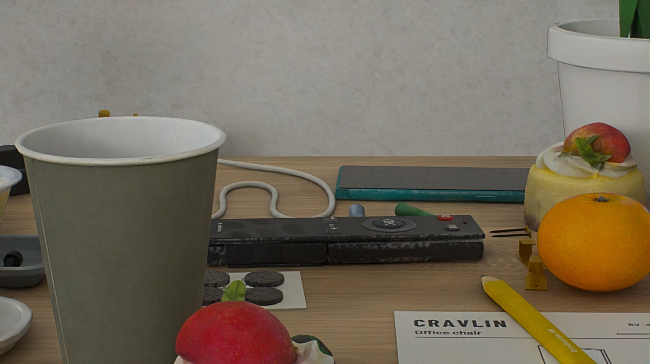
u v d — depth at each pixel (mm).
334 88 1029
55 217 493
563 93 854
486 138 1041
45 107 1030
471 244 698
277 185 877
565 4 1013
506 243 738
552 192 747
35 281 653
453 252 698
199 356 416
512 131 1040
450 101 1033
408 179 858
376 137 1040
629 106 808
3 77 1023
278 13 1013
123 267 493
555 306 629
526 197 777
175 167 487
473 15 1015
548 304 632
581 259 629
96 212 484
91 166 477
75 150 550
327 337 587
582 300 638
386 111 1034
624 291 652
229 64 1023
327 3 1011
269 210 811
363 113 1035
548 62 1025
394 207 819
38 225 506
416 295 646
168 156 481
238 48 1019
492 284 640
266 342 423
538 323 584
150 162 478
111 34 1015
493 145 1043
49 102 1029
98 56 1020
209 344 417
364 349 572
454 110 1035
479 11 1014
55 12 1010
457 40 1020
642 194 754
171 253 500
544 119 1038
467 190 830
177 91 1028
